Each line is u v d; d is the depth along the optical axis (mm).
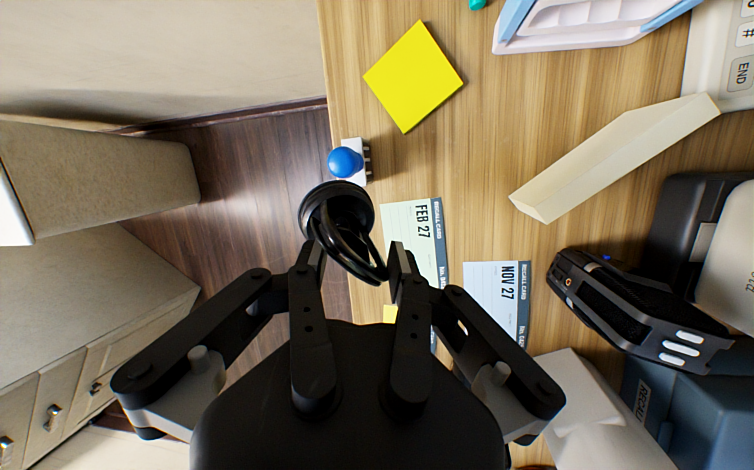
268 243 1276
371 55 278
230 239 1318
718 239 204
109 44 493
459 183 295
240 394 69
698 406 222
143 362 70
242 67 644
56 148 775
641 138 188
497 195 290
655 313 171
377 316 368
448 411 73
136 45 504
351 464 59
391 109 279
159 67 606
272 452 59
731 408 204
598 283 218
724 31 201
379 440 64
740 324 189
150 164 1043
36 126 746
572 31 210
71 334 976
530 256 301
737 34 199
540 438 366
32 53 502
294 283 110
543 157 270
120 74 626
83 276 1149
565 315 311
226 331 91
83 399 1168
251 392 70
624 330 186
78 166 824
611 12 193
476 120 274
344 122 304
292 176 1150
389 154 303
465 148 284
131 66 590
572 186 206
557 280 274
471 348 105
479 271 317
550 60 247
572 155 250
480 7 244
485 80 263
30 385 848
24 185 711
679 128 182
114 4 387
